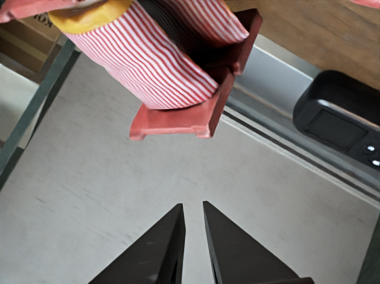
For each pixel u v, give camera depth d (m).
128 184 2.375
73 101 2.405
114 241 2.308
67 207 2.297
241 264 0.204
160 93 0.478
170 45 0.456
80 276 2.246
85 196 2.323
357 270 2.520
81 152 2.362
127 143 2.416
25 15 0.442
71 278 2.237
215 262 0.216
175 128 0.487
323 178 2.587
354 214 2.581
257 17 0.503
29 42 2.094
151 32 0.446
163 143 2.452
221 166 2.488
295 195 2.537
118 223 2.328
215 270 0.221
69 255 2.255
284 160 2.564
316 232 2.518
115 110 2.438
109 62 0.466
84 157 2.360
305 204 2.537
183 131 0.486
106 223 2.317
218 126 2.529
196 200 2.427
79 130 2.382
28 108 1.837
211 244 0.225
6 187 2.261
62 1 0.408
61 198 2.300
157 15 0.496
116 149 2.399
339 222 2.555
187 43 0.505
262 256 0.207
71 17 0.446
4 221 2.230
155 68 0.459
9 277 2.187
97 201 2.330
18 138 1.808
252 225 2.458
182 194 2.419
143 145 2.430
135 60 0.455
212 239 0.220
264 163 2.538
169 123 0.493
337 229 2.544
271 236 2.466
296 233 2.496
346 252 2.528
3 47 2.182
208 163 2.478
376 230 2.547
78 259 2.260
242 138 2.542
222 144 2.514
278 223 2.487
